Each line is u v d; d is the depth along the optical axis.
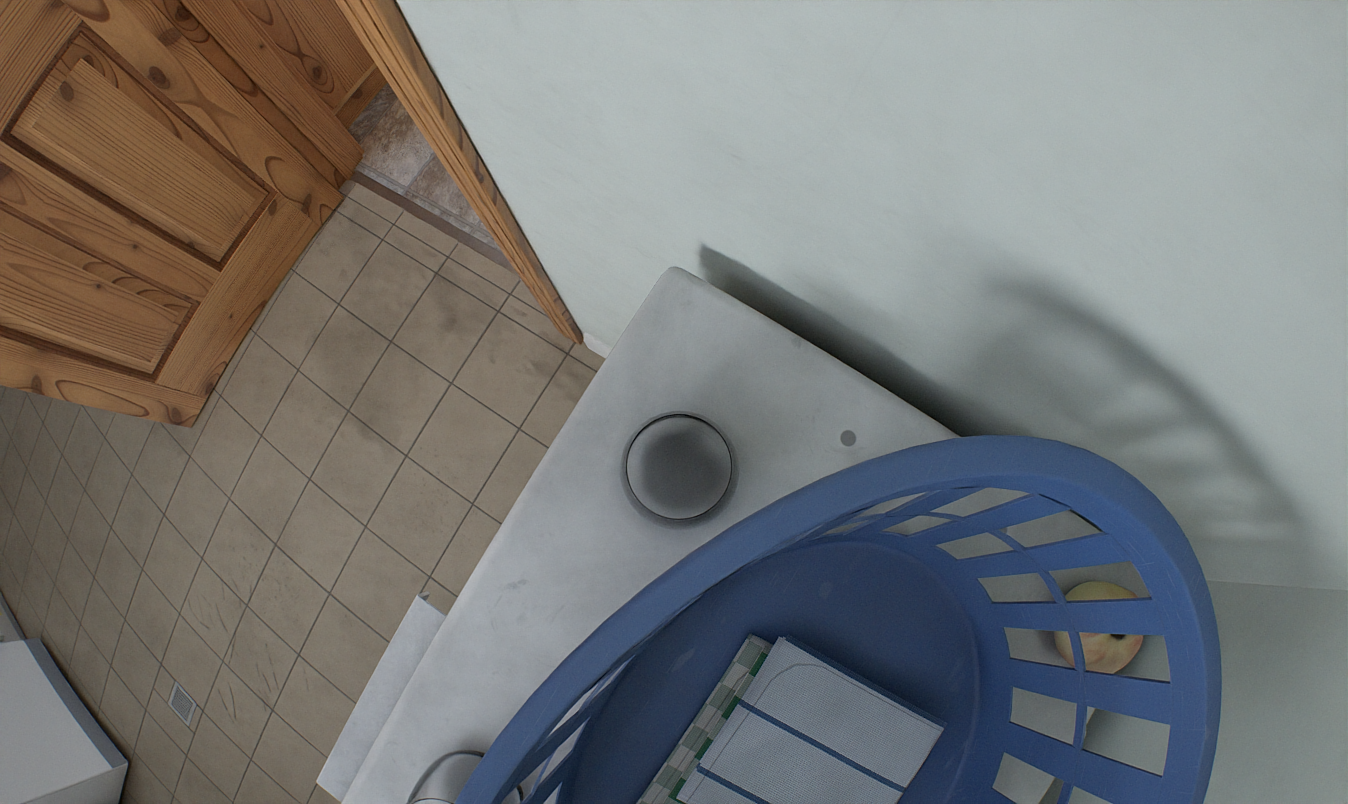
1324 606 0.291
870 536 0.425
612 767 0.422
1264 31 0.098
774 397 0.475
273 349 1.368
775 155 0.334
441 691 0.434
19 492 1.293
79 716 1.086
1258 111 0.121
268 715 1.199
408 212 1.426
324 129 1.268
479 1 0.326
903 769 0.381
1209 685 0.213
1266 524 0.306
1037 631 0.438
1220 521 0.353
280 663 1.226
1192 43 0.122
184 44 0.742
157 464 1.313
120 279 0.905
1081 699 0.310
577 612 0.447
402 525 1.290
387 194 1.435
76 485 1.300
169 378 1.170
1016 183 0.237
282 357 1.364
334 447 1.322
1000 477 0.240
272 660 1.226
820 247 0.404
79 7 0.498
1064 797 0.298
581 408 0.476
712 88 0.305
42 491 1.295
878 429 0.470
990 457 0.236
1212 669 0.215
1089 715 0.423
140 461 1.314
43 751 0.858
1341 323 0.150
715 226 0.468
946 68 0.204
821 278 0.446
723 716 0.413
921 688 0.430
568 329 1.247
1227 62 0.117
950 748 0.420
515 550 0.455
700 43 0.274
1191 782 0.206
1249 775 0.276
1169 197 0.181
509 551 0.455
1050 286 0.284
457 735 0.428
